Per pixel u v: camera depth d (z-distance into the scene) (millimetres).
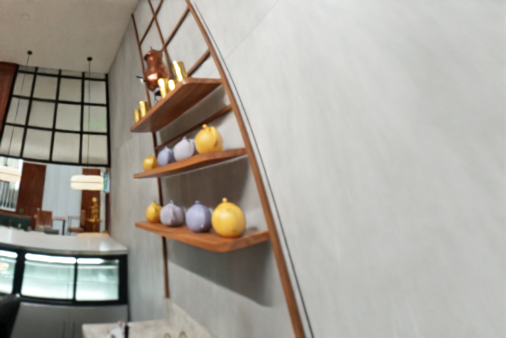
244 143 734
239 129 813
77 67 4034
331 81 425
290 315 259
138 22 2653
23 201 5091
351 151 317
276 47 681
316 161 411
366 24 333
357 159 296
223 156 702
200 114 1162
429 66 184
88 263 3445
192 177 1069
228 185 770
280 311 297
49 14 3047
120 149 2606
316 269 276
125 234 1756
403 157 198
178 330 600
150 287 1019
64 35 3364
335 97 402
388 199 199
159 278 975
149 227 944
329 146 384
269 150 612
